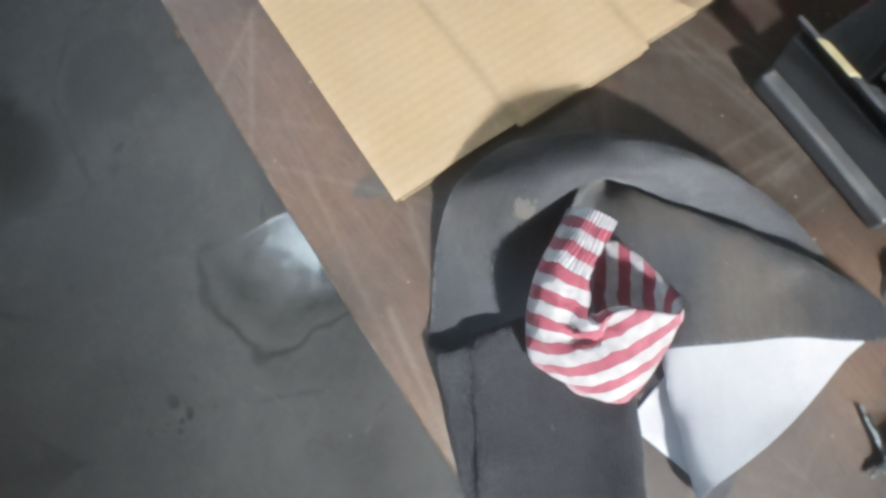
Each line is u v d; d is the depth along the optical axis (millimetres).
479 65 417
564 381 355
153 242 1363
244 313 1311
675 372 356
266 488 1229
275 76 435
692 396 350
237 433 1257
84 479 1258
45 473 1266
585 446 362
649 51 418
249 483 1233
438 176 407
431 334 385
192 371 1292
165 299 1331
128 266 1355
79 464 1265
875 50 360
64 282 1359
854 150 364
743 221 361
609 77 416
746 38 416
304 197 413
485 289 388
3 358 1330
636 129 406
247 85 435
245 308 1314
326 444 1240
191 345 1305
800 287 347
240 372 1285
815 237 382
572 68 411
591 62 411
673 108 408
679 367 356
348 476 1224
